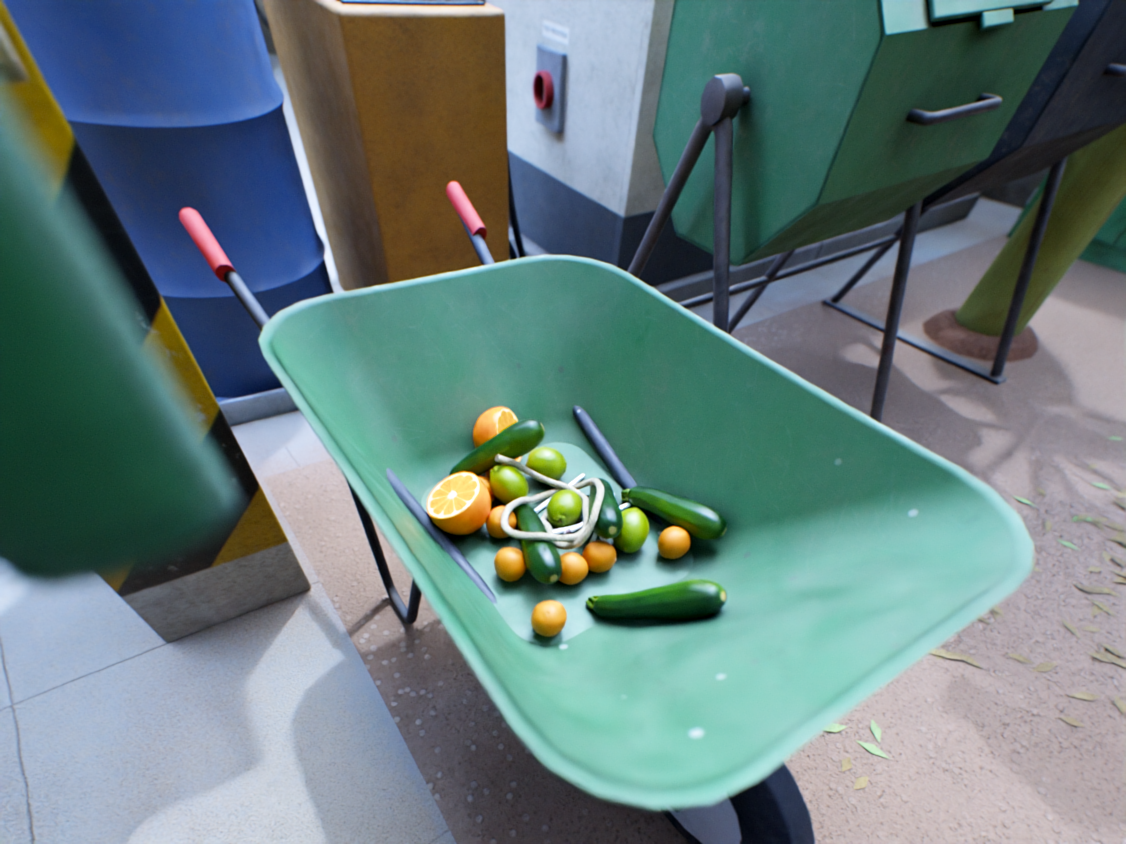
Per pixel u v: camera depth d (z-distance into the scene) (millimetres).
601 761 407
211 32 1098
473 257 1616
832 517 710
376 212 1415
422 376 885
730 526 821
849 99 896
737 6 981
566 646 721
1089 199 1690
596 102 1676
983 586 521
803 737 406
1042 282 1846
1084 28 1108
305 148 1649
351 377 828
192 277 1298
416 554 514
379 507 539
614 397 954
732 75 979
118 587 948
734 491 809
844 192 1003
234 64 1149
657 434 897
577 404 1008
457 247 1572
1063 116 1233
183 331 1386
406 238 1485
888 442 657
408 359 867
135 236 1231
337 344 810
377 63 1236
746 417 780
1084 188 1685
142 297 706
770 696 462
